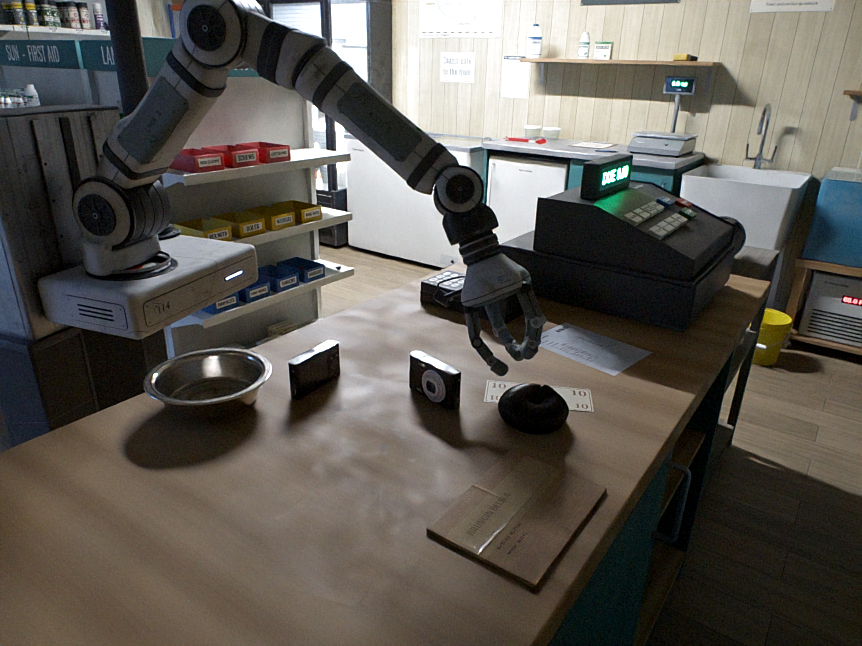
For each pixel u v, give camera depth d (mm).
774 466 2310
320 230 4854
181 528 631
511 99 4332
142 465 726
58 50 3019
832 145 3331
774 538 1952
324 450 763
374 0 4484
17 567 577
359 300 3805
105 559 589
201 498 674
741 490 2172
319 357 891
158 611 536
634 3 3682
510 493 689
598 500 686
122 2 1081
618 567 829
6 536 614
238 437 785
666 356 1040
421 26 4564
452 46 4473
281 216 2521
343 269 2929
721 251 1288
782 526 2005
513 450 766
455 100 4594
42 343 1036
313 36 837
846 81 3212
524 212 3871
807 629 1635
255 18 841
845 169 3238
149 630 518
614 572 814
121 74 1125
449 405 854
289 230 2557
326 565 589
